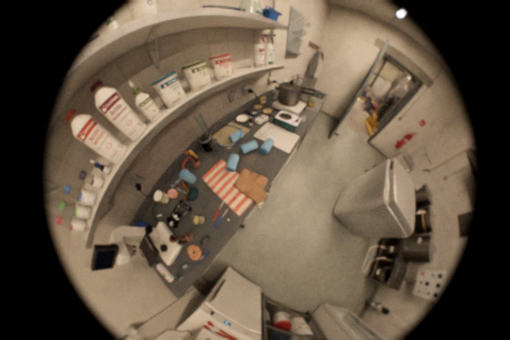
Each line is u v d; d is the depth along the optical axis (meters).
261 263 1.056
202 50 0.272
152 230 0.337
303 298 0.784
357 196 0.940
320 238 1.170
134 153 0.204
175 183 0.560
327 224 1.249
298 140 0.718
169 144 0.480
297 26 0.434
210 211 0.506
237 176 0.591
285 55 0.724
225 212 0.500
